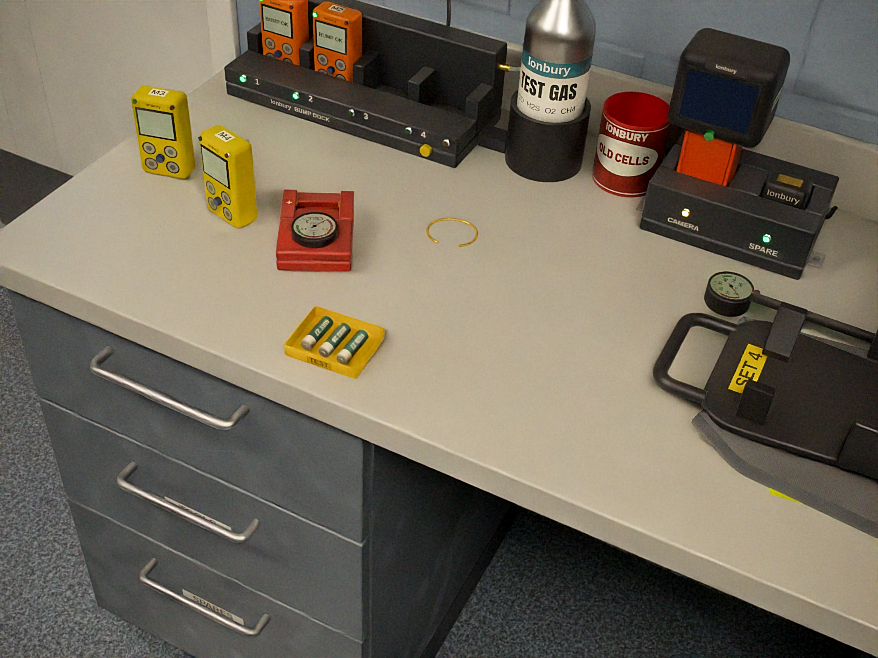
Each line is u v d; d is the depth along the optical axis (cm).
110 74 223.8
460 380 120.1
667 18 144.5
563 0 134.9
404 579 157.0
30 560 204.5
